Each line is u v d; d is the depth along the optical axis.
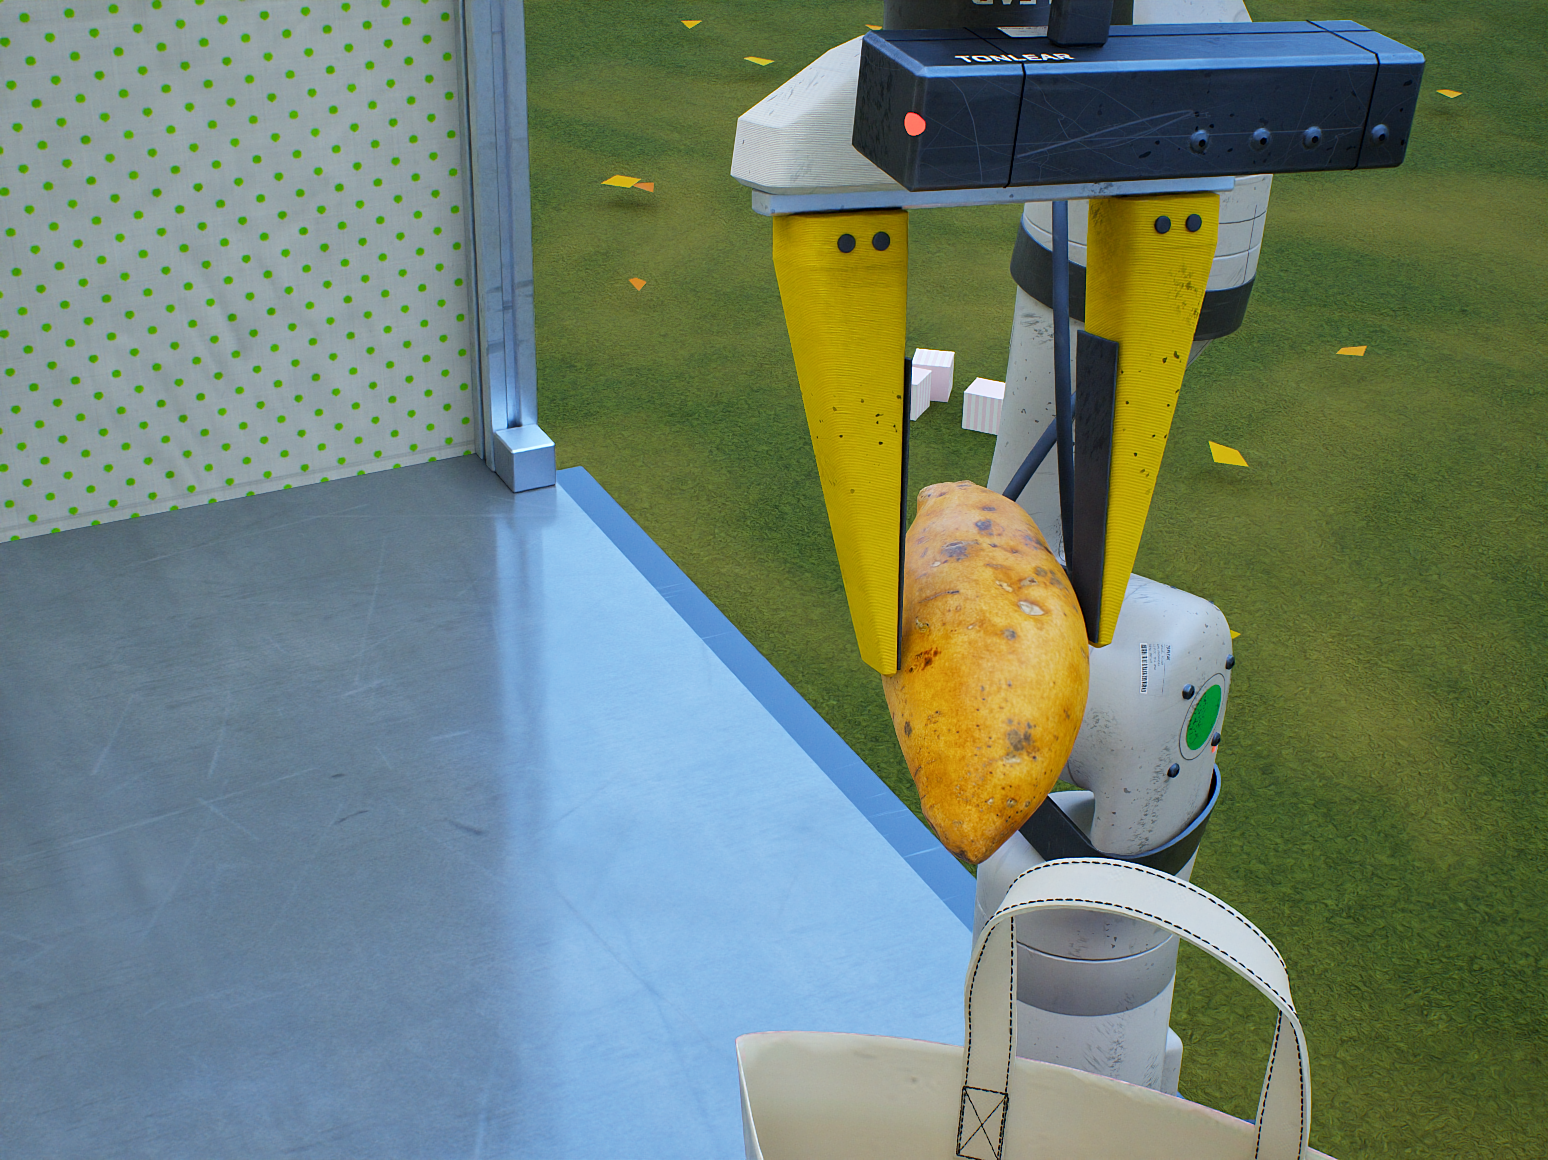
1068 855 0.947
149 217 1.598
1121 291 0.566
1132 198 0.562
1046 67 0.463
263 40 1.579
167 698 1.475
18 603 1.578
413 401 1.757
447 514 1.709
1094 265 0.575
